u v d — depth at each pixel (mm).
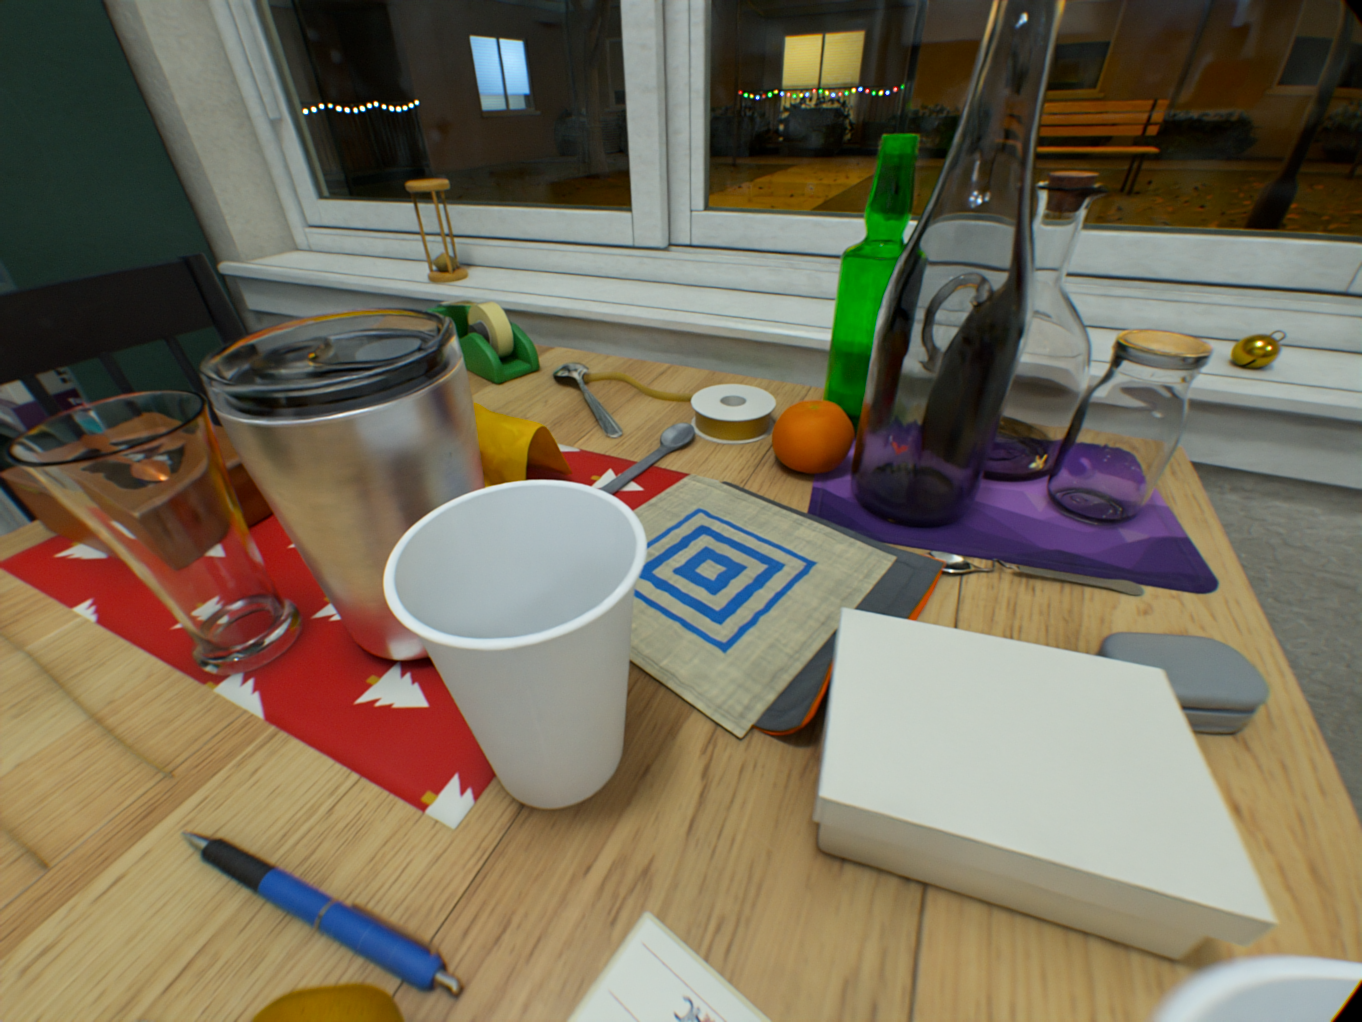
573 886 227
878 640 265
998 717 230
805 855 234
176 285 635
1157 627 327
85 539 411
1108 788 205
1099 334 575
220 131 914
